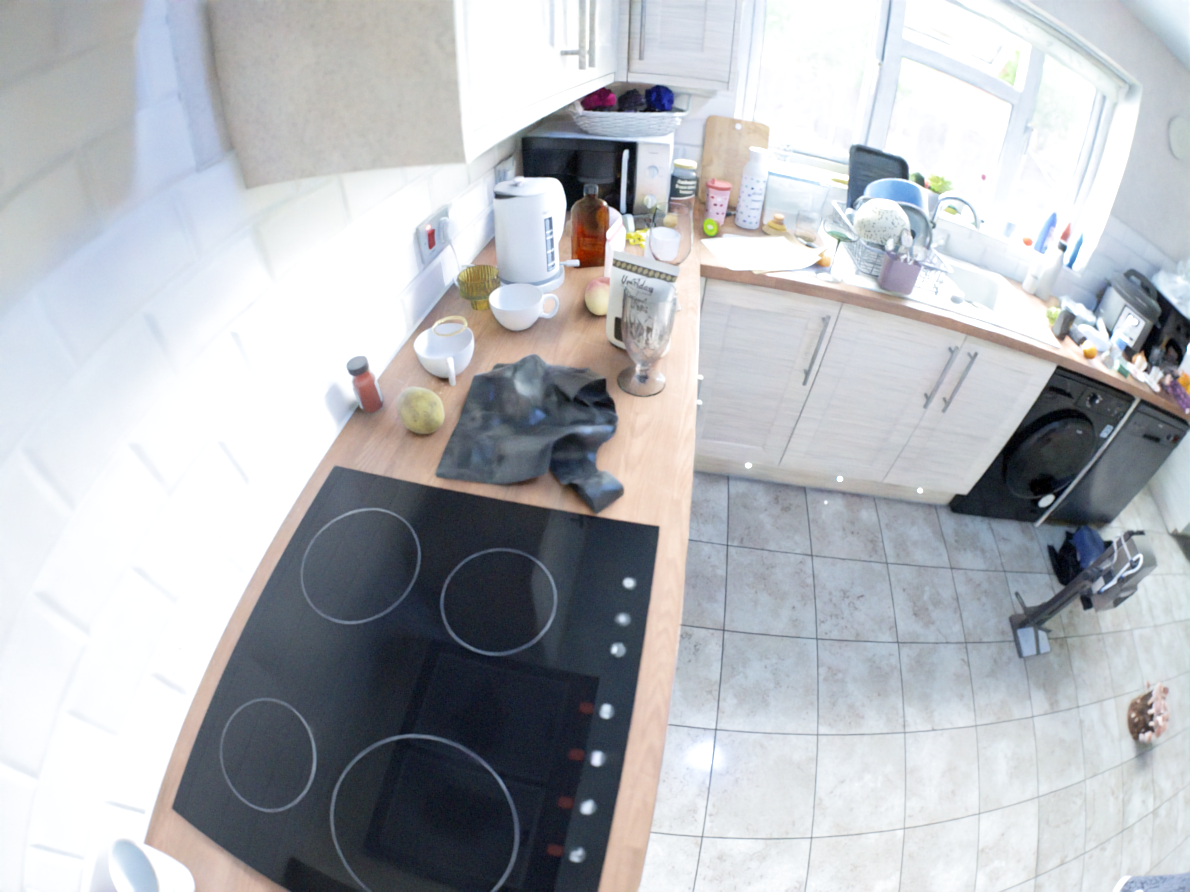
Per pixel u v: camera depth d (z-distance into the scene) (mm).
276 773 384
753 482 1863
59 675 230
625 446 754
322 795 378
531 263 1023
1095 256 1198
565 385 774
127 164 269
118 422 337
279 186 507
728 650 1392
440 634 531
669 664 518
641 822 391
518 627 543
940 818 905
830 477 1781
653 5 933
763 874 894
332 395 738
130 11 172
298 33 310
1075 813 717
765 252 1277
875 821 952
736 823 1013
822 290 1177
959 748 1057
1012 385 1221
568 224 1283
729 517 1748
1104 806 668
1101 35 552
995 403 1290
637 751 447
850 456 1615
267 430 590
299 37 313
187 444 443
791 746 1161
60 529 262
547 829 381
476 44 356
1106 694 1005
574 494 689
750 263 1215
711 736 1203
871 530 1691
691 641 1418
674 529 649
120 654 324
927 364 1271
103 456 319
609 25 913
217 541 506
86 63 161
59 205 206
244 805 346
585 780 420
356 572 582
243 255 481
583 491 690
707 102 1354
